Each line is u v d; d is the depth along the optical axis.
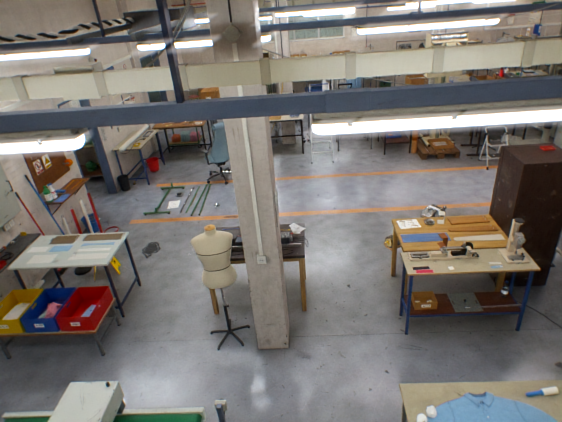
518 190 4.470
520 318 4.427
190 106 1.653
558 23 12.586
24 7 5.951
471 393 2.964
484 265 4.180
